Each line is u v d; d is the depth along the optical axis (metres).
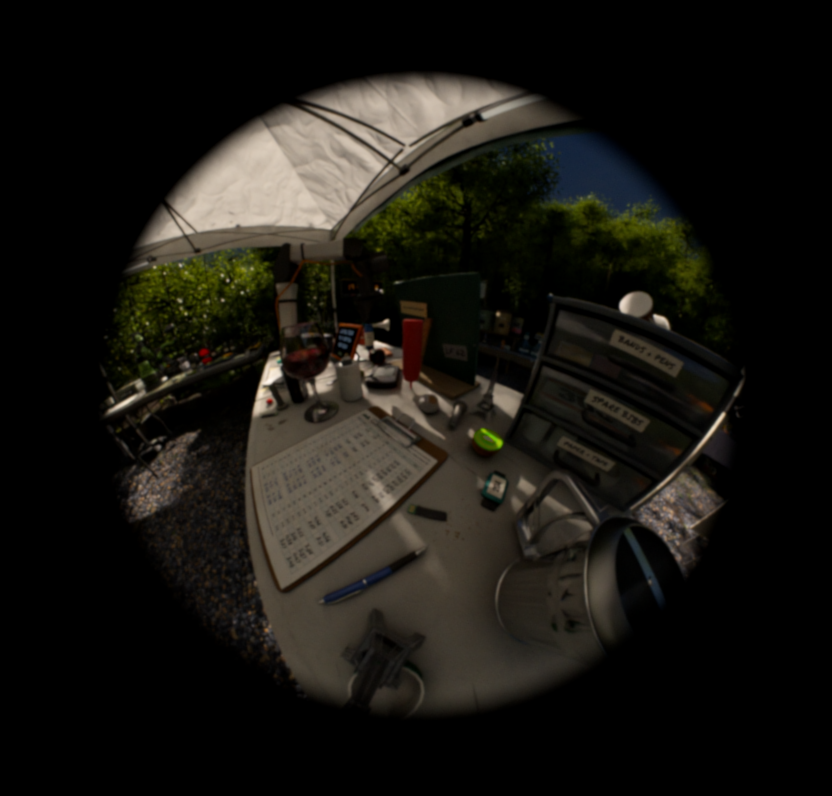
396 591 0.099
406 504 0.193
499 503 0.185
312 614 0.061
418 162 0.392
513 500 0.193
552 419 0.218
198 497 0.439
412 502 0.196
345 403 0.398
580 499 0.080
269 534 0.114
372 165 0.460
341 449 0.259
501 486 0.205
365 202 0.772
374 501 0.186
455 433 0.325
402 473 0.230
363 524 0.157
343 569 0.111
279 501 0.155
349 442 0.276
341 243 0.329
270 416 0.316
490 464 0.256
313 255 0.330
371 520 0.163
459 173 2.861
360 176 0.549
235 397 1.454
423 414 0.378
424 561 0.129
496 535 0.152
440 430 0.332
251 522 0.119
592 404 0.163
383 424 0.328
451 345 0.478
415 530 0.162
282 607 0.055
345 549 0.129
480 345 2.903
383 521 0.169
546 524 0.108
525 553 0.121
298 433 0.285
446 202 4.382
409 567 0.123
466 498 0.202
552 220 4.073
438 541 0.150
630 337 0.101
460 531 0.161
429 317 0.482
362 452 0.259
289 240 1.002
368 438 0.290
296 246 0.294
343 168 0.461
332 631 0.052
